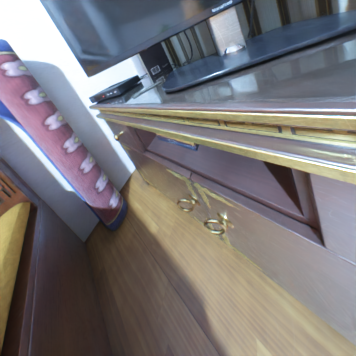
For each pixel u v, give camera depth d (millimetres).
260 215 189
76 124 603
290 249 182
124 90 446
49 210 449
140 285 364
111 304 354
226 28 244
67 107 591
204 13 233
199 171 281
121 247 461
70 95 611
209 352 251
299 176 142
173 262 377
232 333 258
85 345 248
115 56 296
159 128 231
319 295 190
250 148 125
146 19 255
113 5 259
